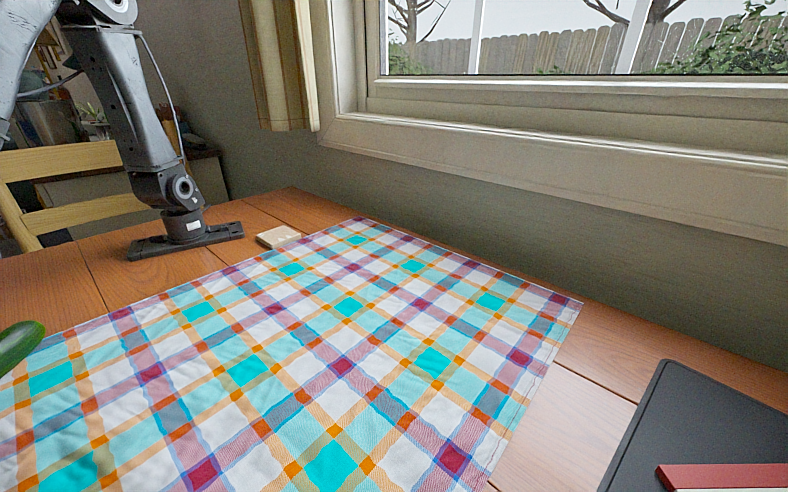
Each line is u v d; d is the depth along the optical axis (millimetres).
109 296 455
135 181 513
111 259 547
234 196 1490
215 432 281
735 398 313
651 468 256
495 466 259
